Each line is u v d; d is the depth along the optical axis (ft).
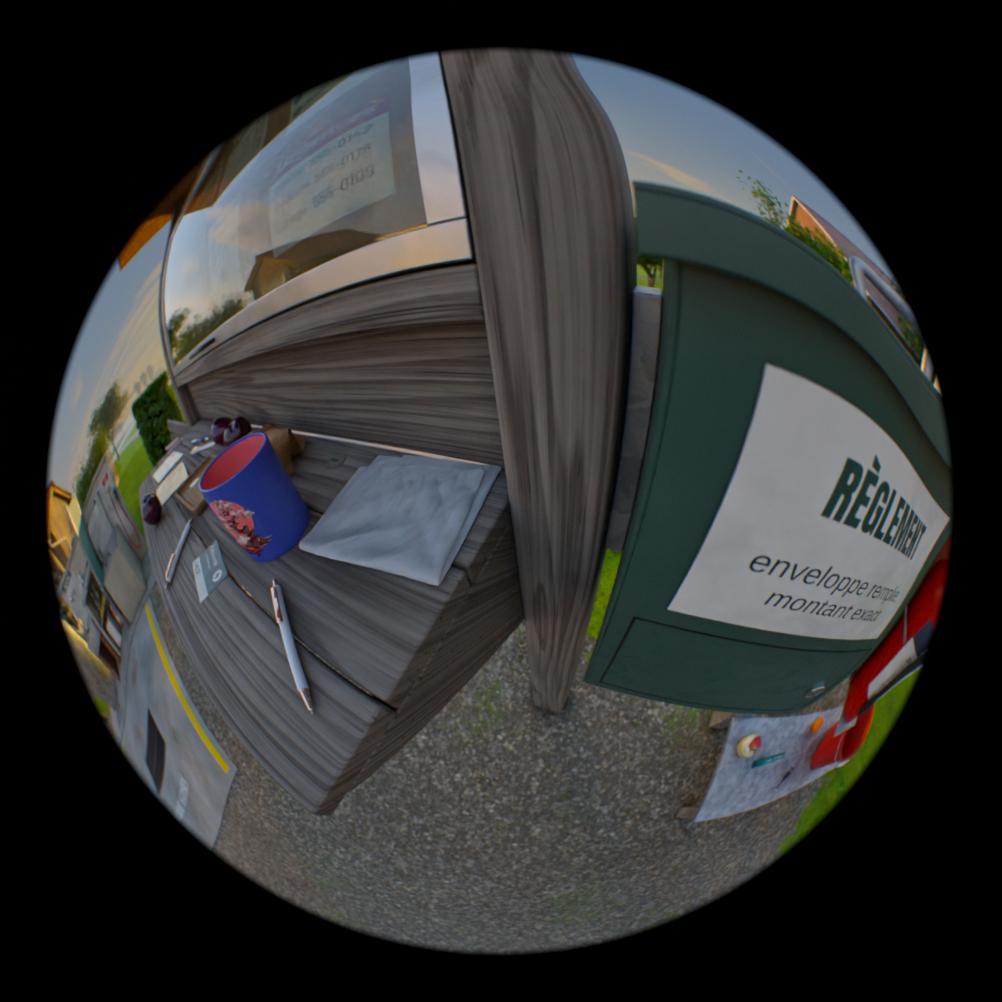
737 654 0.509
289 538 0.934
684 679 0.667
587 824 1.924
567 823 1.976
